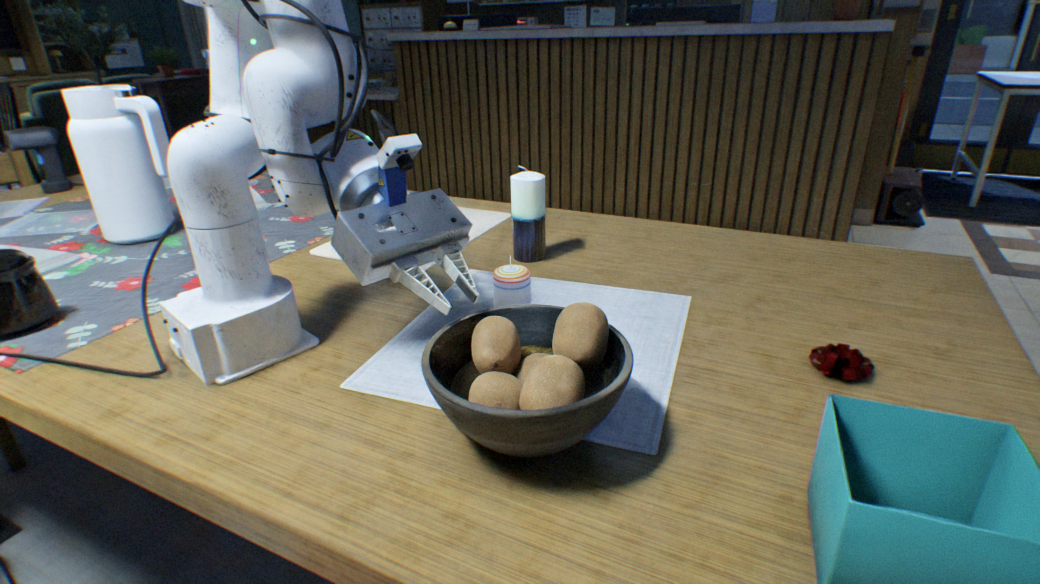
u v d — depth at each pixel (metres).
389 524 0.477
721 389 0.635
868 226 3.325
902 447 0.452
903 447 0.451
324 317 0.822
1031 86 3.186
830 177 2.609
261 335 0.693
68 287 0.945
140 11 7.280
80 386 0.679
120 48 6.931
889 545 0.358
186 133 0.619
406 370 0.688
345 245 0.591
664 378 0.656
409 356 0.717
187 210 0.642
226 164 0.634
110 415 0.625
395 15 5.480
